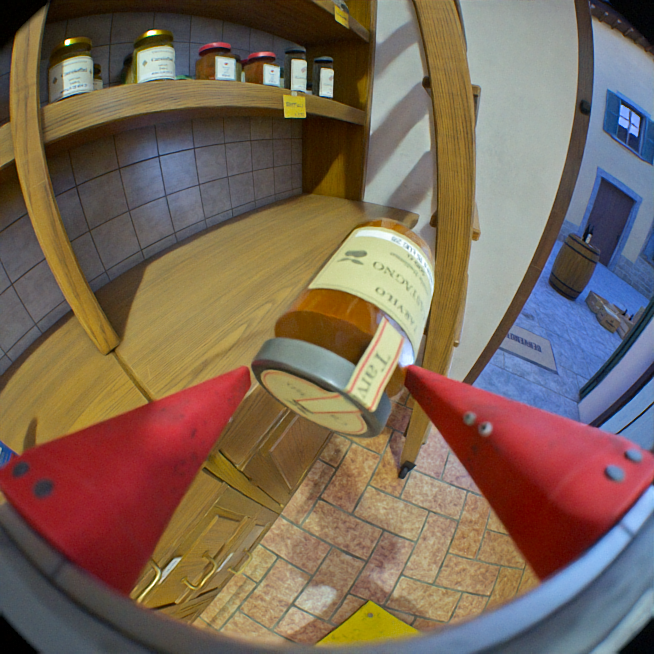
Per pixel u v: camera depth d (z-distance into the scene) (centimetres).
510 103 39.1
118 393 21.9
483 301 87.3
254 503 46.2
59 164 19.1
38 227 11.8
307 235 54.6
